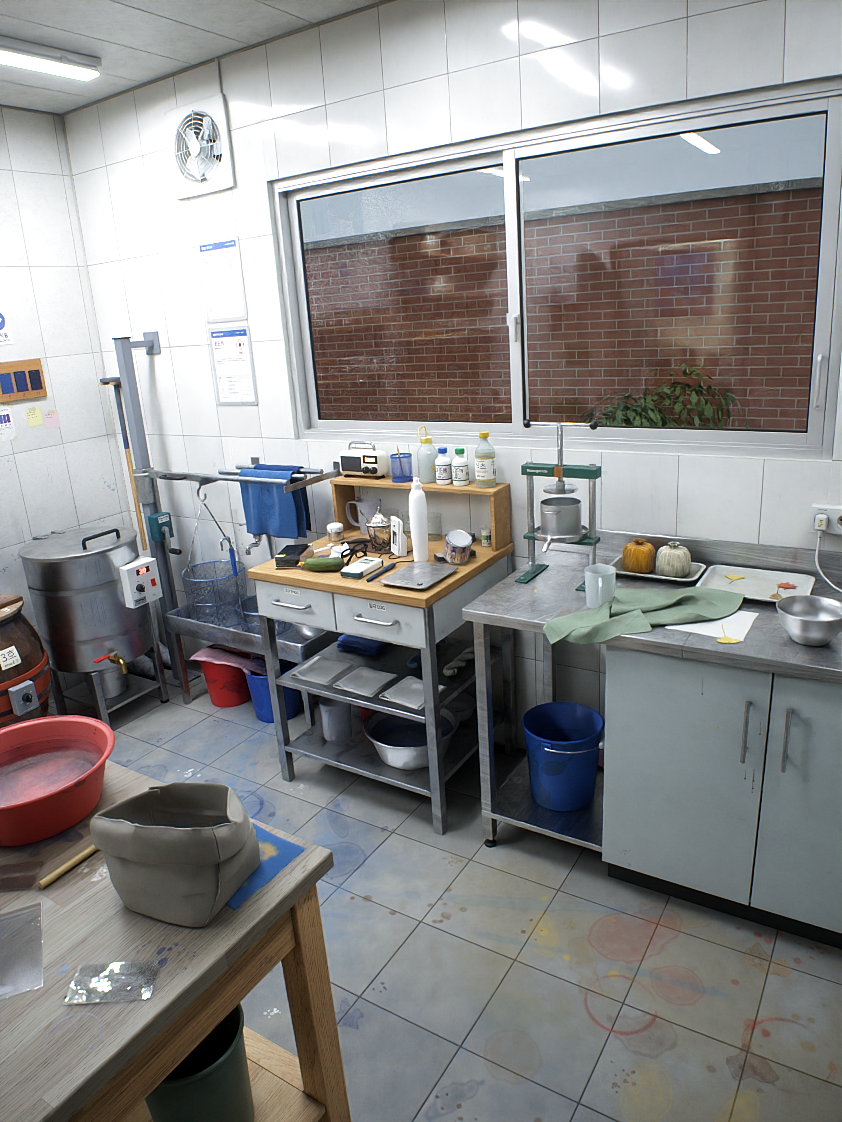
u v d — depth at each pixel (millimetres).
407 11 2384
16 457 3379
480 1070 1726
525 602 2214
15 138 3190
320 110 2656
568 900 2225
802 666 1731
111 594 3211
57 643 3210
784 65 1903
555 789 2377
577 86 2187
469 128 2395
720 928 2076
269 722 3348
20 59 2466
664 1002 1864
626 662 1997
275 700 2803
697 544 2387
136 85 3050
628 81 2111
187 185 3053
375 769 2670
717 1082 1649
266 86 2743
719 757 1934
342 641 3004
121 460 3832
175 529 3761
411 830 2586
